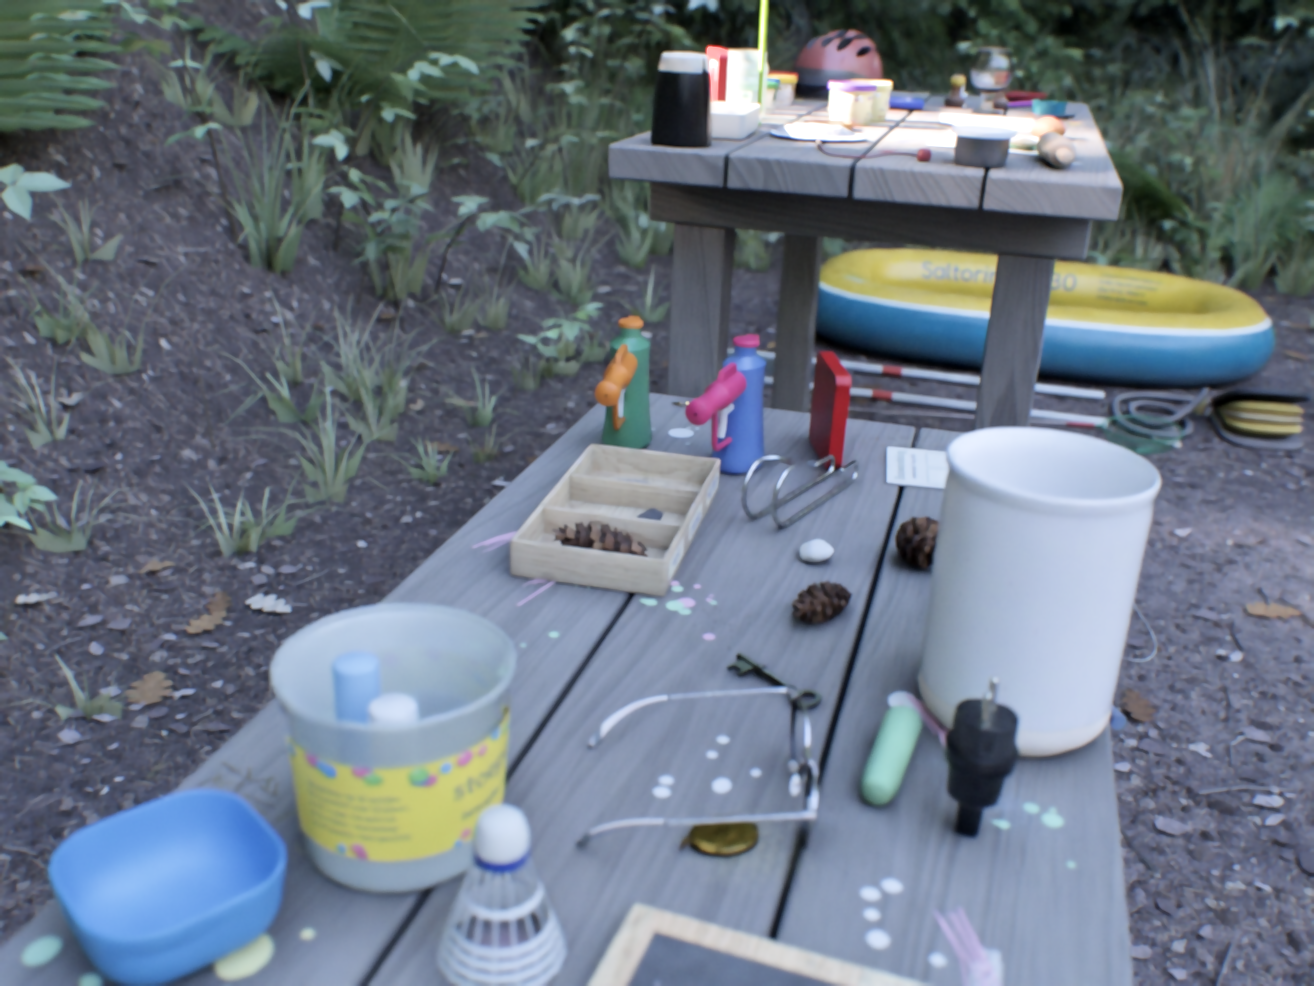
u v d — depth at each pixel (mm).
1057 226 1522
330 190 2981
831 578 1039
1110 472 818
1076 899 680
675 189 1638
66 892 617
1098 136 1839
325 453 2323
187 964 583
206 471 2250
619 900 665
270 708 824
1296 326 3923
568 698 850
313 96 3273
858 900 672
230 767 762
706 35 5429
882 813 744
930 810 749
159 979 579
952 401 2991
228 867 662
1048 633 758
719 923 651
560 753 789
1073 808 756
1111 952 642
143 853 653
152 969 573
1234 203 4856
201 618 1889
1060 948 644
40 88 2086
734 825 719
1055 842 725
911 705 858
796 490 1203
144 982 577
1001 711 707
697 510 1099
